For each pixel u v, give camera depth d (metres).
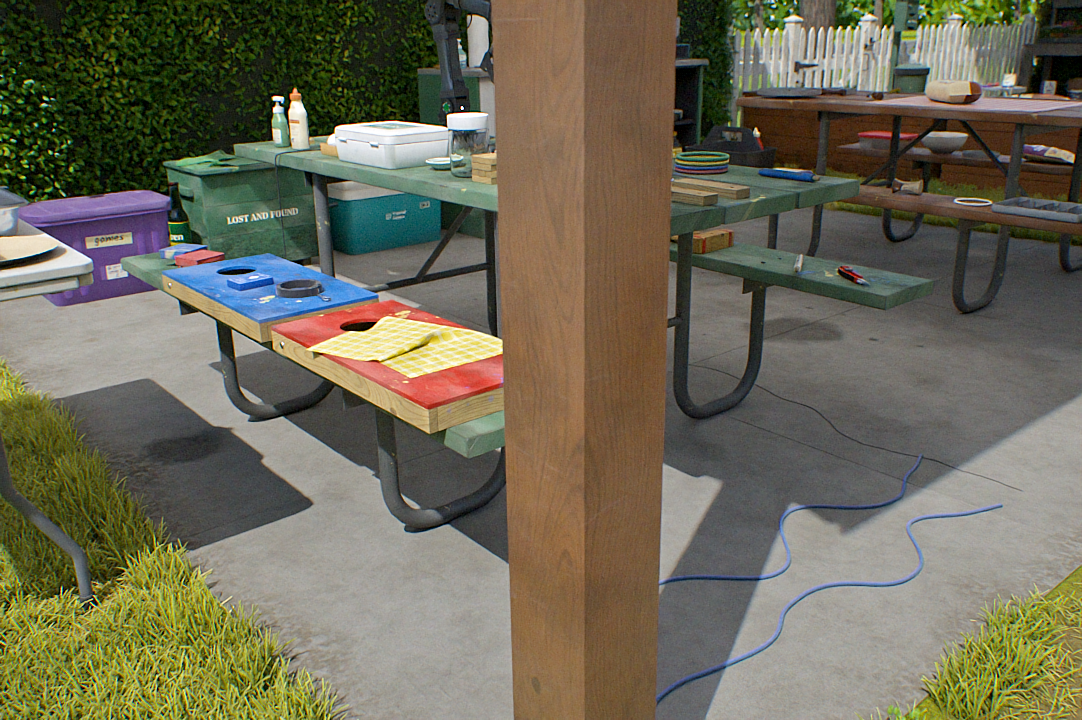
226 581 2.006
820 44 8.111
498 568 2.036
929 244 4.911
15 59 4.325
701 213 1.832
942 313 3.752
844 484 2.380
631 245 0.998
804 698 1.629
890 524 2.187
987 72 10.103
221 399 3.001
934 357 3.264
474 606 1.904
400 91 5.698
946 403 2.871
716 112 7.570
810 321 3.681
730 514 2.244
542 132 0.954
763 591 1.937
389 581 1.995
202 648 1.763
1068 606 1.884
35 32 4.359
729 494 2.339
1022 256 4.630
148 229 4.183
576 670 1.126
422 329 1.987
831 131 6.986
